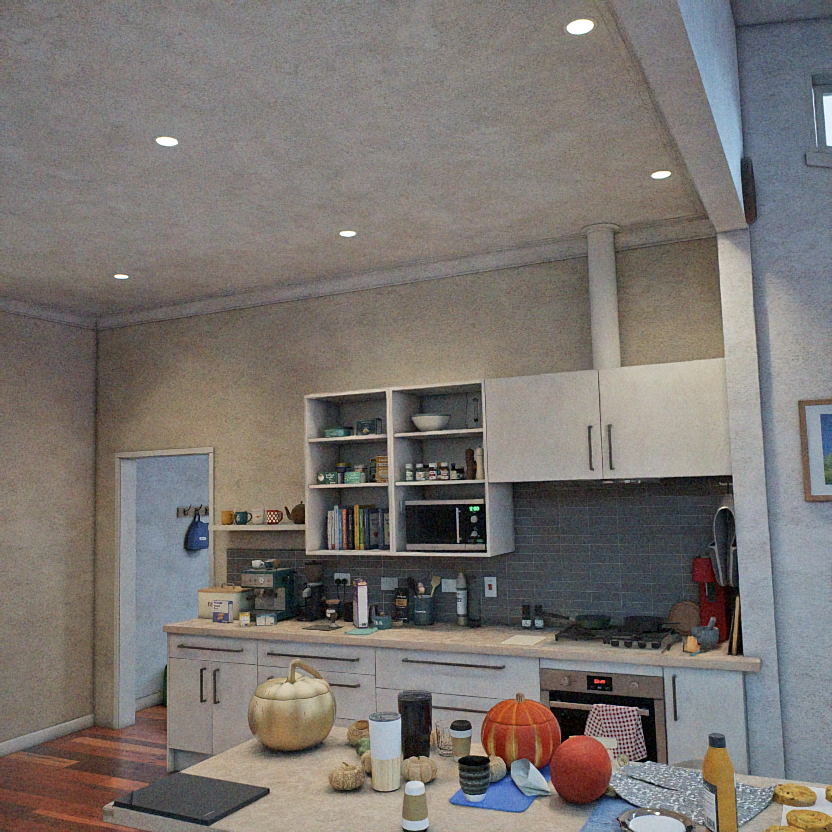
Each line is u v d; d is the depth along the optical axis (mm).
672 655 3802
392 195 3951
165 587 6912
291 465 5525
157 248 4688
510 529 4730
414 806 1898
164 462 6999
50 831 4196
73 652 6036
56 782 4925
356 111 3068
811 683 3647
